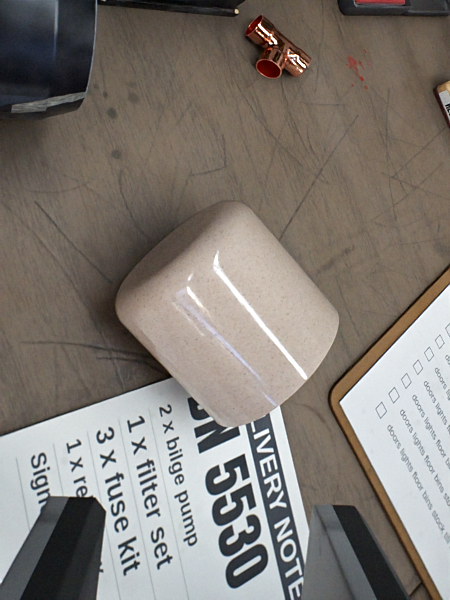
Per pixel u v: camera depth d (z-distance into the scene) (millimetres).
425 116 555
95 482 307
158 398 337
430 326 484
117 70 374
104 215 347
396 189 506
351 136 488
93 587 101
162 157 379
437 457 453
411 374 458
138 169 367
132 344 338
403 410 444
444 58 597
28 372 303
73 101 281
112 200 352
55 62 260
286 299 307
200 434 347
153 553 316
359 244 464
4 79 256
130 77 379
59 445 301
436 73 582
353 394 419
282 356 301
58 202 332
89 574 93
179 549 324
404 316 470
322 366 415
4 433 290
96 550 99
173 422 339
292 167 442
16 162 324
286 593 356
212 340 292
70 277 327
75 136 347
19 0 247
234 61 433
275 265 310
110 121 363
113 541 306
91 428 312
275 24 467
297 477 382
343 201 465
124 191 358
